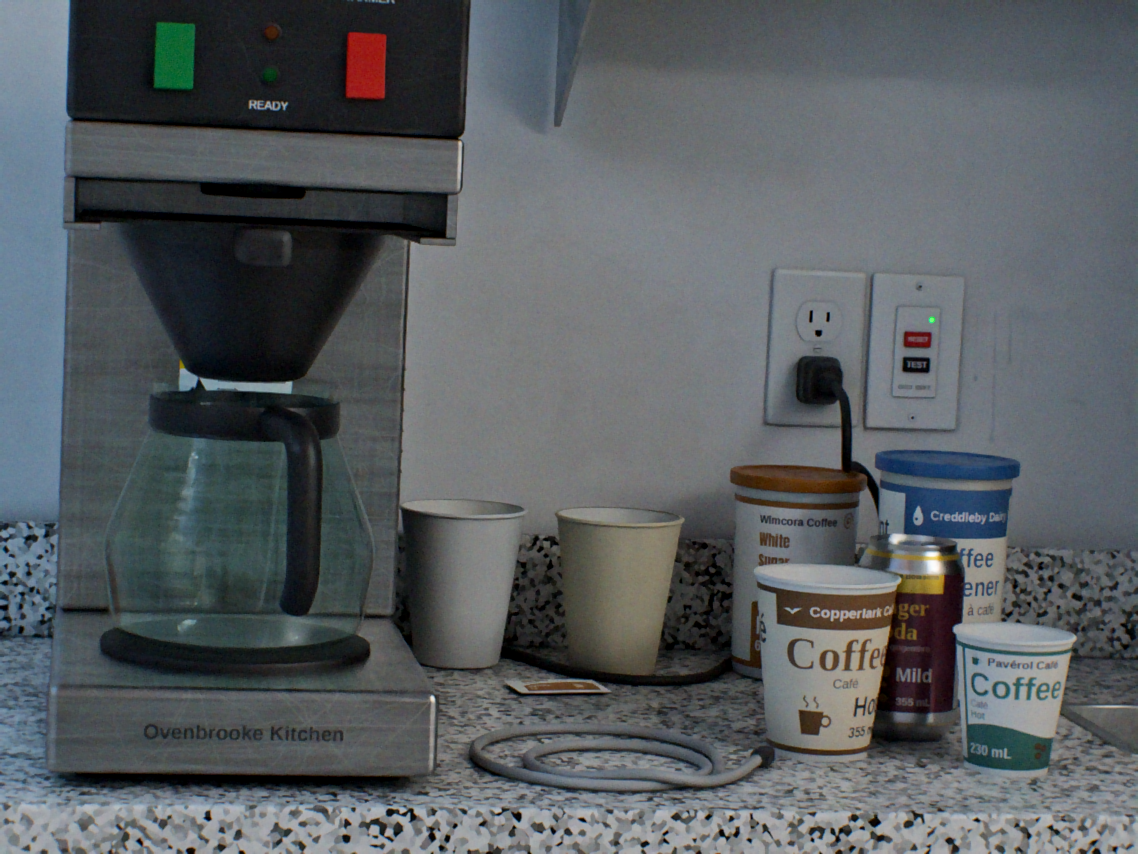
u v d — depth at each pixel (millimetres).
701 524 2055
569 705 1807
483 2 1992
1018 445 2088
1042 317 2081
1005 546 1836
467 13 1499
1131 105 2076
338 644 1632
